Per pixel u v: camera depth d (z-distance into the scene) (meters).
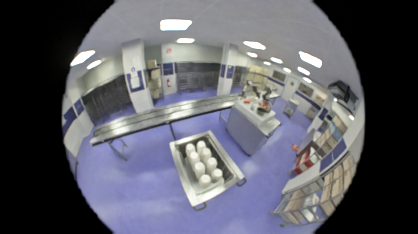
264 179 1.448
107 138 0.786
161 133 2.200
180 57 3.688
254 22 0.752
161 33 1.375
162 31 1.255
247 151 1.802
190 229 0.616
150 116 1.390
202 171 0.780
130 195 0.751
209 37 2.237
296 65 2.329
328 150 0.588
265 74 3.794
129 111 2.748
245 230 0.600
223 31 1.515
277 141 2.368
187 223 0.707
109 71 1.822
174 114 1.515
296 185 0.885
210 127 2.630
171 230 0.512
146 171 1.305
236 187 1.348
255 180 1.450
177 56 3.577
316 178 0.520
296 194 0.679
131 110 2.819
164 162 1.585
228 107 1.980
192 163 0.895
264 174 1.546
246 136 1.744
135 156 1.477
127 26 0.405
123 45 0.983
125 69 1.446
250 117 1.586
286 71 5.097
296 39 0.629
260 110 1.554
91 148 0.850
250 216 0.836
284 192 1.083
